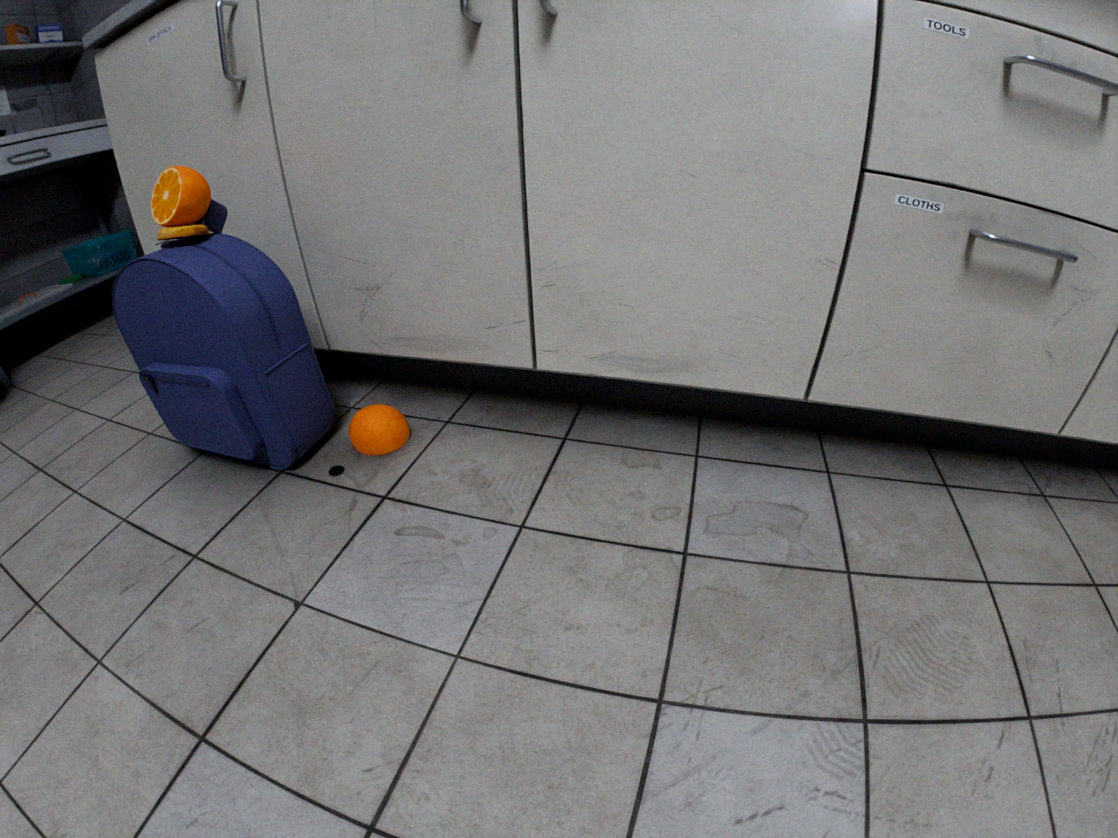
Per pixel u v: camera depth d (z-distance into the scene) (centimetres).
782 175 47.2
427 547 56.6
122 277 51.1
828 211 48.1
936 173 41.2
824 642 43.0
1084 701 29.2
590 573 53.2
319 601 48.7
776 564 52.8
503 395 87.7
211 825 24.7
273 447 65.5
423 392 89.2
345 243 67.1
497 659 43.5
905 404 60.0
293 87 52.2
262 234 69.5
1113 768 21.9
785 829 26.9
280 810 27.6
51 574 46.0
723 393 76.2
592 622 47.4
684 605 48.8
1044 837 19.3
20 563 46.3
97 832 20.5
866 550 53.3
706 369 65.6
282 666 40.9
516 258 62.4
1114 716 26.4
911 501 60.1
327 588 50.4
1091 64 26.1
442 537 58.1
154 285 50.3
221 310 50.8
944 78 34.4
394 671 41.7
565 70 45.5
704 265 56.6
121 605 44.1
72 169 129.1
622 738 36.0
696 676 41.2
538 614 48.4
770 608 47.5
